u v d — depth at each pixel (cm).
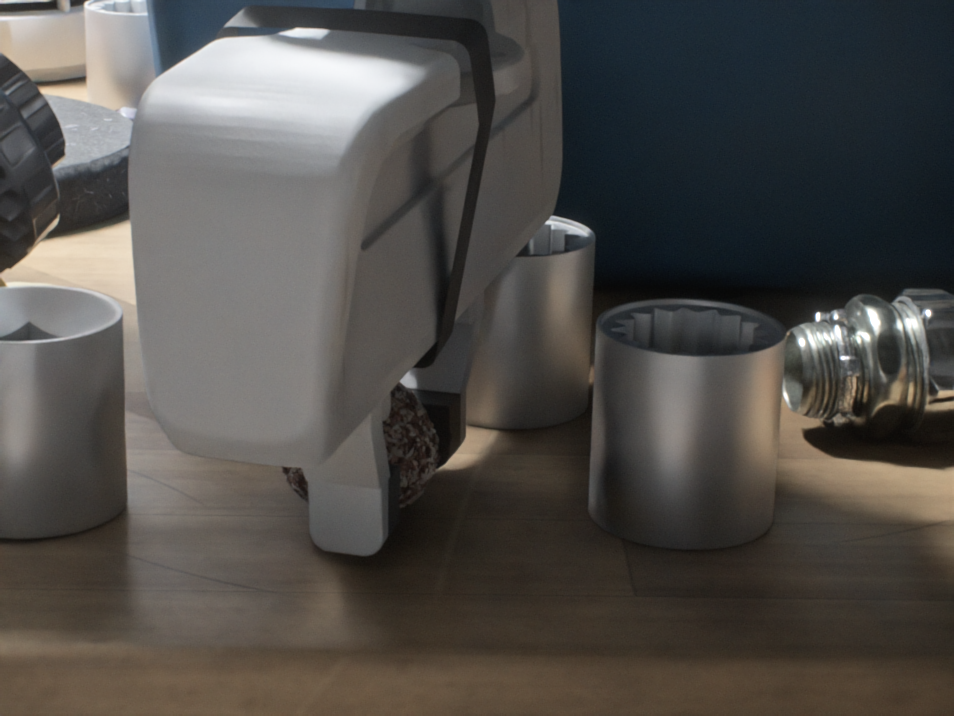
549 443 60.6
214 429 44.7
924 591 52.1
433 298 50.9
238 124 43.8
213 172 43.6
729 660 48.7
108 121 85.2
